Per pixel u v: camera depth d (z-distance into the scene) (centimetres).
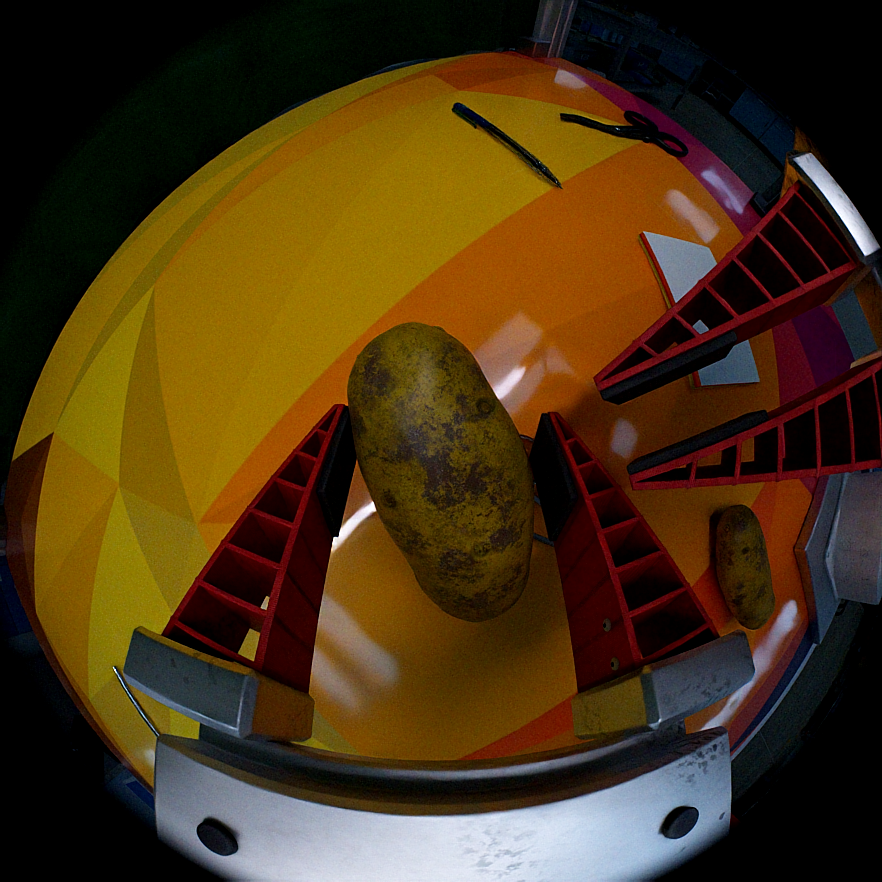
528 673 14.9
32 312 11.7
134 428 15.7
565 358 16.7
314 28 9.8
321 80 17.6
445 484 7.9
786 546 15.9
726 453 5.3
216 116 14.5
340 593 15.2
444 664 14.9
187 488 15.5
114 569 14.6
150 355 16.2
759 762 71.2
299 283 16.8
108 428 15.6
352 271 16.9
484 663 15.0
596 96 20.8
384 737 14.3
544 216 17.7
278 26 7.7
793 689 80.2
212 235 17.2
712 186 19.7
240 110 15.4
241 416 16.0
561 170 18.4
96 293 16.7
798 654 14.7
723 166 20.8
